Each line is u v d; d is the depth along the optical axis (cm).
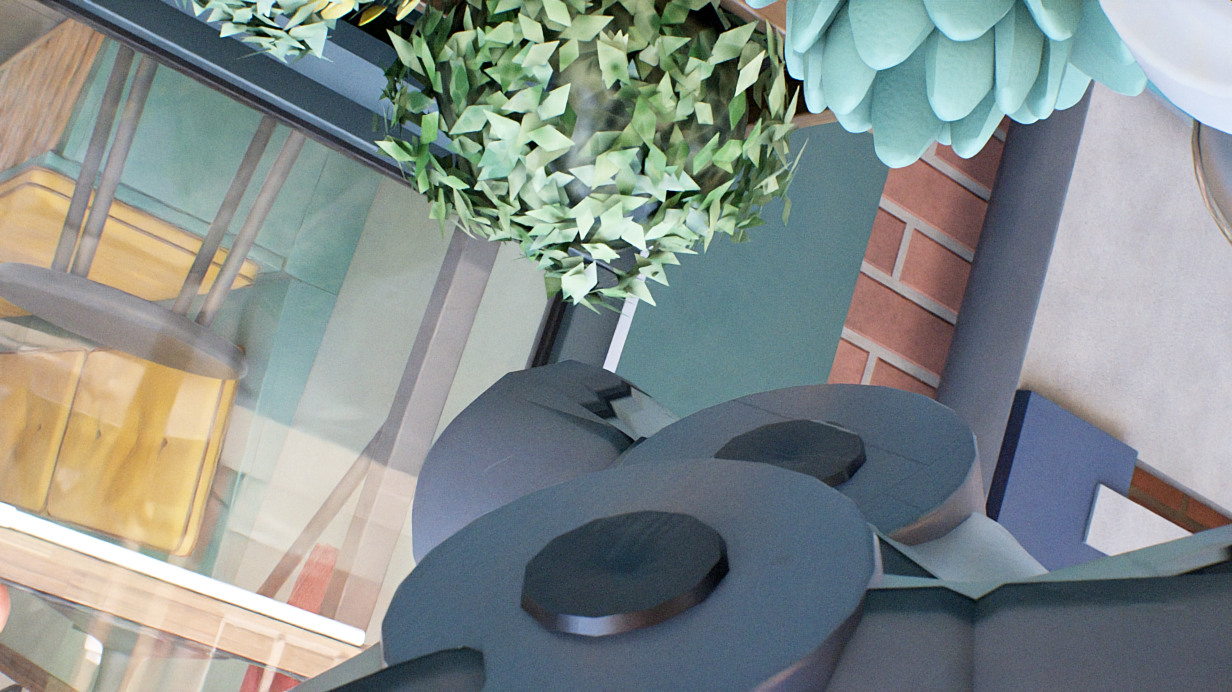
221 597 148.2
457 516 9.1
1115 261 189.6
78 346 339.7
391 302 237.9
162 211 239.1
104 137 195.0
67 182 233.0
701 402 158.4
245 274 247.6
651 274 122.6
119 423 281.7
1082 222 186.4
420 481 9.5
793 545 5.1
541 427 9.0
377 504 162.1
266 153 248.0
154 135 238.2
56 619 307.2
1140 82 22.3
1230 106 12.4
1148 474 196.3
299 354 250.7
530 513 5.7
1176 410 195.6
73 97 236.6
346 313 249.9
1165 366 194.5
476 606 5.1
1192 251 197.9
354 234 256.0
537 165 112.6
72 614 157.8
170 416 256.1
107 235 241.0
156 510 249.5
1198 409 198.1
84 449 291.6
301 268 251.0
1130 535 186.6
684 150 117.4
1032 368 181.2
